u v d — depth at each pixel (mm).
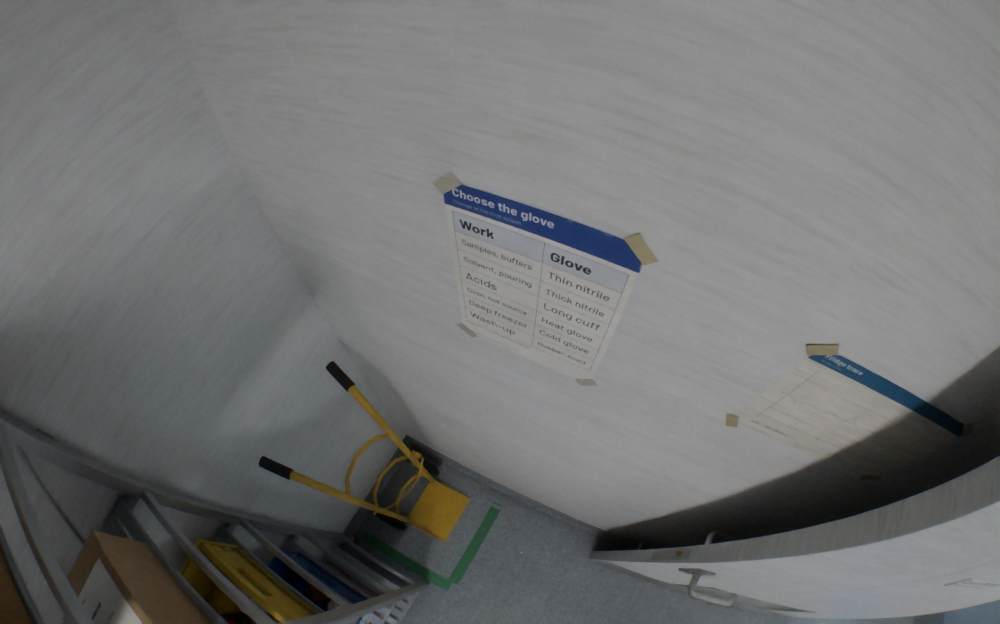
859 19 116
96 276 411
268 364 857
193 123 477
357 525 1710
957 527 149
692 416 513
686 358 426
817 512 553
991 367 170
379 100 350
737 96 201
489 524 1724
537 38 238
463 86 299
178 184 499
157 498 572
